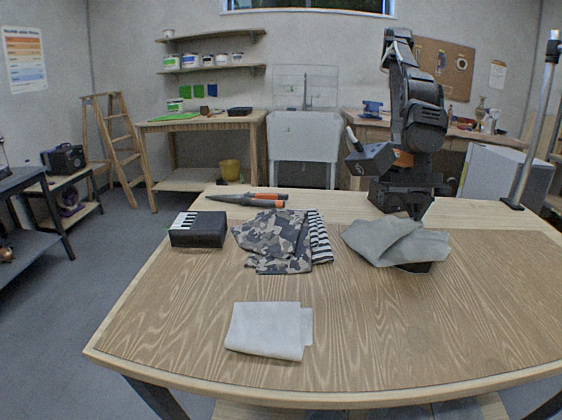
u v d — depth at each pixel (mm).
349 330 335
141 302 369
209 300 386
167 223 2160
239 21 2021
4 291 1208
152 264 457
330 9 1889
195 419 786
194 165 2724
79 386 811
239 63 2081
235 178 2344
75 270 1515
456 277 416
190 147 2634
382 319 348
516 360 243
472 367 252
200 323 344
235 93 2347
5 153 1425
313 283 426
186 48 2162
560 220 1565
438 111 351
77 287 1371
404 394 240
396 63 691
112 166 2815
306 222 538
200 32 2084
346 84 2215
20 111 1507
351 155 395
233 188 795
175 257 481
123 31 2080
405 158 400
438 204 707
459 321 325
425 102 367
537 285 364
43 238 1439
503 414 540
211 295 396
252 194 704
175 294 392
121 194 2728
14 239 1393
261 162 2646
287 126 1884
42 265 1512
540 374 221
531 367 229
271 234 510
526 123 2031
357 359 291
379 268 455
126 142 2659
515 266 424
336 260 481
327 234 562
